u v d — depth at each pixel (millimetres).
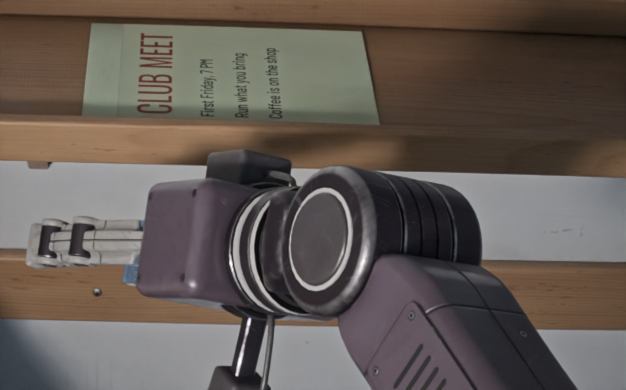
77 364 1473
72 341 1458
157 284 813
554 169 1144
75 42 1225
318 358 1486
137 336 1459
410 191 731
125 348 1466
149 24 1253
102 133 1106
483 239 1423
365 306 703
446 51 1255
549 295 1442
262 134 1114
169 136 1111
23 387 1485
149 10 1257
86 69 1191
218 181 802
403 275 688
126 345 1464
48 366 1473
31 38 1226
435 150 1130
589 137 1134
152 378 1487
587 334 1490
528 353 669
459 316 668
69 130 1103
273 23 1273
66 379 1482
